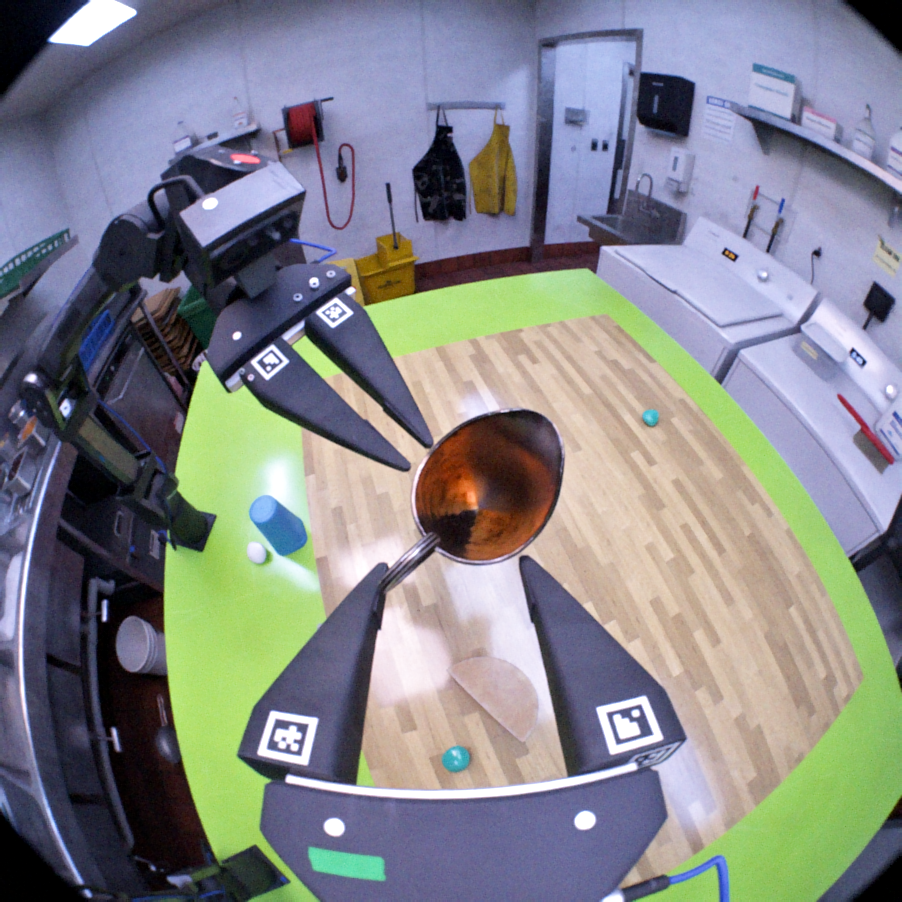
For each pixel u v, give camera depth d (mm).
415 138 1965
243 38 832
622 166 2674
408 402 227
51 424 240
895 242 463
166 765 781
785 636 403
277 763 74
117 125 806
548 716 389
